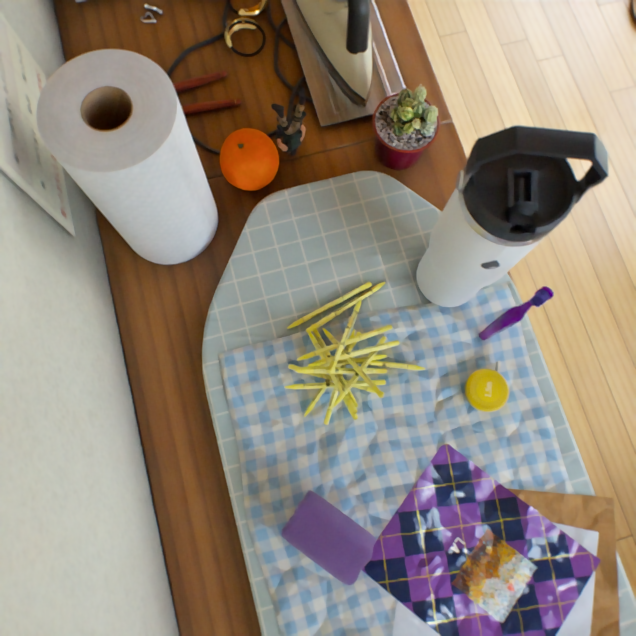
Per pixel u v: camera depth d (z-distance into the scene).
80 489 0.431
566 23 1.682
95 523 0.443
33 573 0.333
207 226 0.648
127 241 0.635
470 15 1.680
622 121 1.604
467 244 0.461
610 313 1.462
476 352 0.626
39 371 0.414
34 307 0.436
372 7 0.761
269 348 0.621
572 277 1.484
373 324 0.631
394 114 0.646
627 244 1.511
